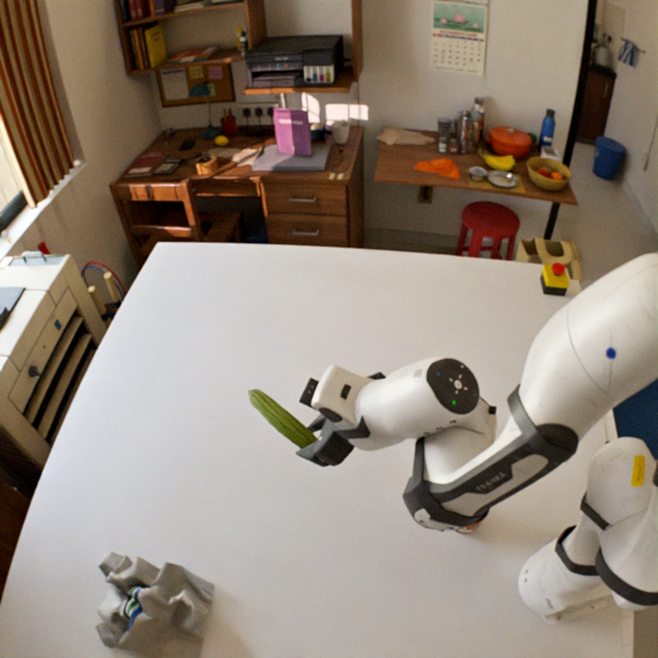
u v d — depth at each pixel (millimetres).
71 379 1472
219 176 2032
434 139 2201
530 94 2007
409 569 805
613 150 3169
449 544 833
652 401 1575
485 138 2109
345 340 1184
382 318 1228
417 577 793
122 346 1198
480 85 2037
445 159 1987
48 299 1212
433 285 1303
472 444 554
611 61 3263
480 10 1730
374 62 2049
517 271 1334
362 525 871
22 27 1209
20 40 1220
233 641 713
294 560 826
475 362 1122
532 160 1946
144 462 969
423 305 1254
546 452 401
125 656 671
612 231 2930
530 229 2611
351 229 2218
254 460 974
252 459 976
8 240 1473
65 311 1304
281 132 2007
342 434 620
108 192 2086
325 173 1993
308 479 942
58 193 1706
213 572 808
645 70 2651
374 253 1402
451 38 1872
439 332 1190
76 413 1055
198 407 1066
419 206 2647
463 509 505
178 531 864
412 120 2258
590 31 1653
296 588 788
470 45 1879
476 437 561
